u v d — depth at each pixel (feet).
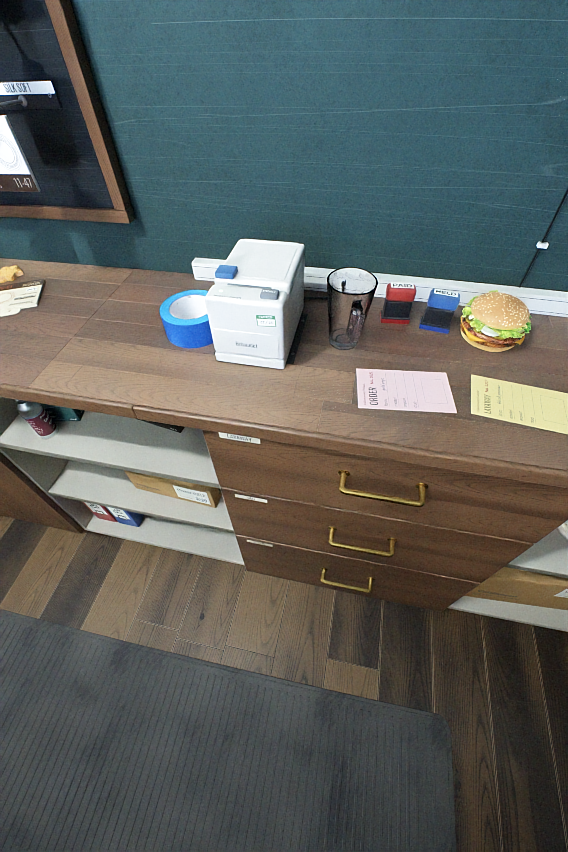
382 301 2.459
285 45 1.688
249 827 2.911
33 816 2.959
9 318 2.442
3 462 3.029
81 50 1.820
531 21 1.465
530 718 3.321
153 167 2.230
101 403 1.932
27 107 2.032
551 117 1.679
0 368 2.121
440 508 2.097
